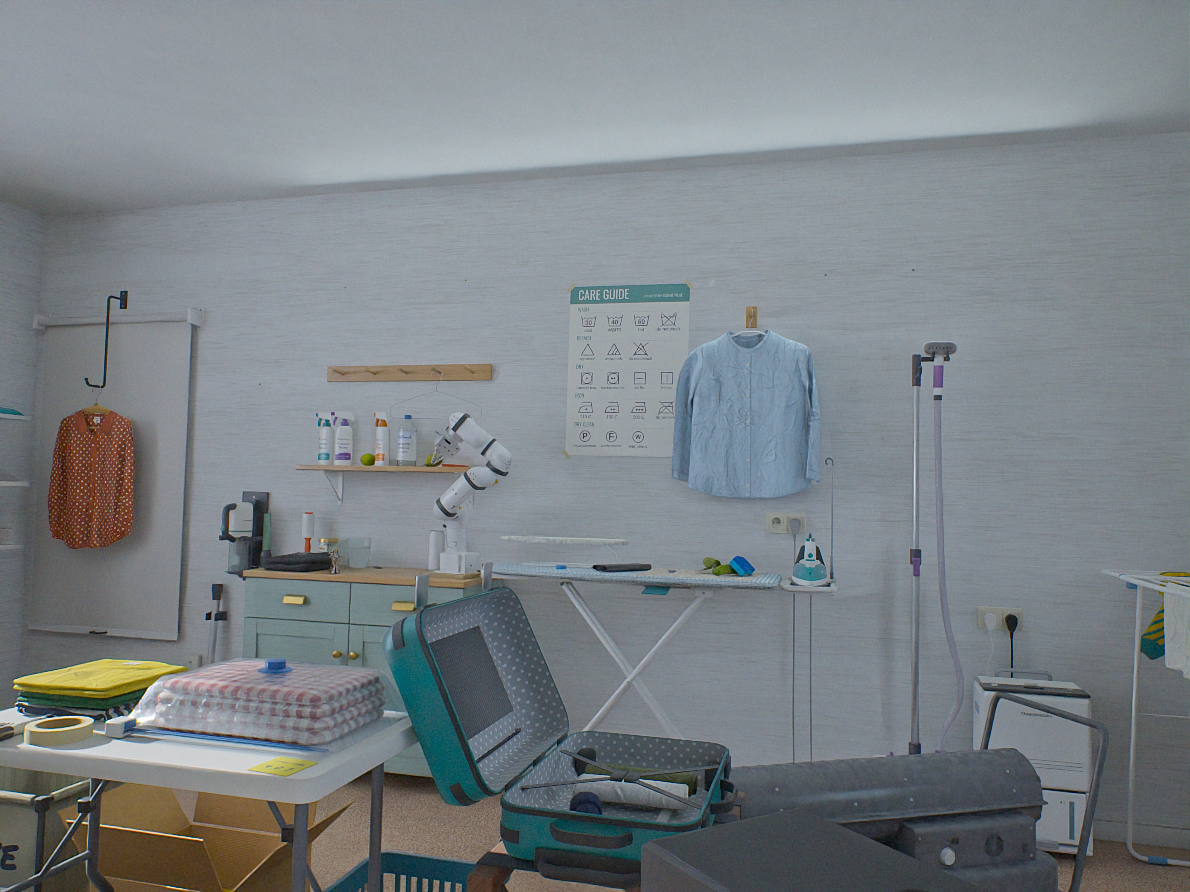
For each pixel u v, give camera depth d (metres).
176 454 4.146
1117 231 3.200
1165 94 2.877
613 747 2.059
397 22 2.539
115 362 4.265
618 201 3.692
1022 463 3.239
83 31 2.631
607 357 3.666
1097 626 3.147
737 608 3.475
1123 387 3.167
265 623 3.535
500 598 2.135
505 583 3.728
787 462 3.349
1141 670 3.104
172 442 4.156
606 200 3.706
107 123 3.304
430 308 3.888
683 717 3.506
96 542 4.101
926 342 3.348
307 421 4.015
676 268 3.613
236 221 4.172
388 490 3.892
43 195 4.159
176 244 4.253
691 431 3.471
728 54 2.680
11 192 4.126
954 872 2.161
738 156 3.486
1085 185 3.235
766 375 3.394
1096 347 3.197
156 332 4.213
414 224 3.930
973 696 3.156
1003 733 2.945
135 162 3.701
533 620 3.688
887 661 3.321
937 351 3.180
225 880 2.308
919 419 3.339
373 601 3.417
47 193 4.129
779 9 2.426
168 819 2.299
